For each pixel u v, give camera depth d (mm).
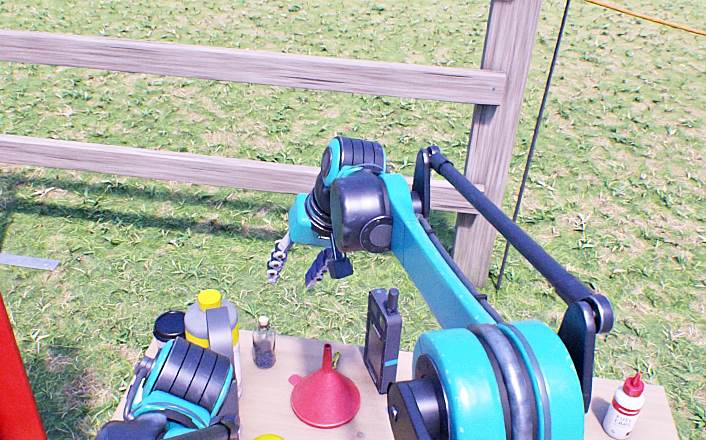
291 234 908
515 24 1810
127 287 2253
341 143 807
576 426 419
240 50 1949
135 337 2069
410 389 433
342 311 2191
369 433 1090
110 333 2080
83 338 2059
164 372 593
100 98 3373
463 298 533
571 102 3524
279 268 992
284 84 1959
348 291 2259
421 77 1886
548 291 2283
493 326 453
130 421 557
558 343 438
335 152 806
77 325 2103
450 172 679
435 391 438
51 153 2216
